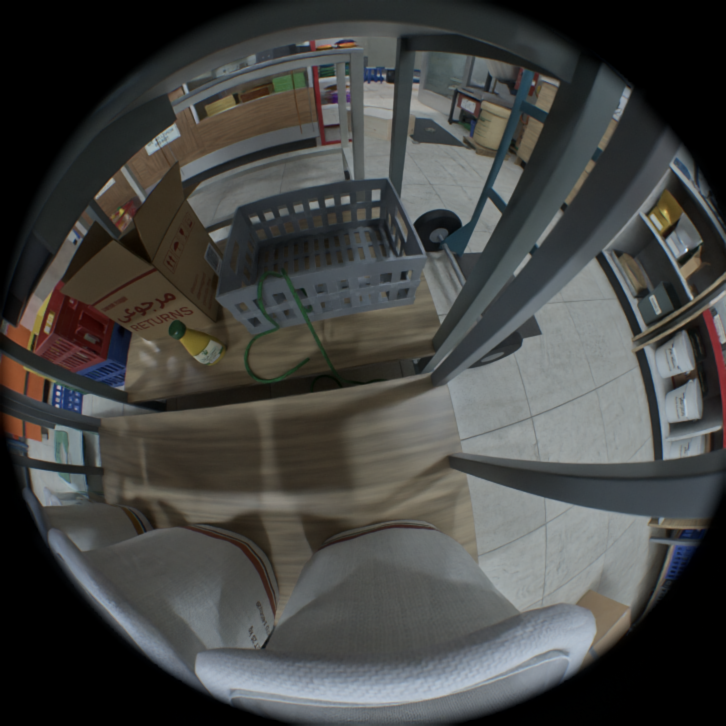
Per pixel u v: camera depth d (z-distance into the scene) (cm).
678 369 45.5
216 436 39.7
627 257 78.0
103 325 46.9
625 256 78.4
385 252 61.5
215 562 19.8
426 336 53.5
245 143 100.0
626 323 79.9
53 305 28.2
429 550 21.5
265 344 52.5
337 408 42.3
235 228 45.4
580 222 8.2
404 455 39.7
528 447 62.6
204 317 50.4
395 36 14.6
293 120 95.2
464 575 15.3
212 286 52.7
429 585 14.1
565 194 13.0
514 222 18.5
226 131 85.3
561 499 11.8
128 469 34.6
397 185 58.6
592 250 8.9
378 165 109.9
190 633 6.3
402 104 33.5
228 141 93.3
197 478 36.4
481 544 52.8
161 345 52.2
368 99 189.6
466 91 101.7
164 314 43.9
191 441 38.9
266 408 41.9
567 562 45.6
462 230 68.5
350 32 11.6
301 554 32.8
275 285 39.1
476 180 108.7
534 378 70.1
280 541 33.5
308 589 16.0
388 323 54.4
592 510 52.2
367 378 69.8
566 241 9.7
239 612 15.3
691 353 38.9
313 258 60.0
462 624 8.3
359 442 40.4
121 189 75.2
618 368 71.4
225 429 40.2
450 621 8.9
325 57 23.1
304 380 69.3
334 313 53.2
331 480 38.0
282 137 105.4
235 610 15.0
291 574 31.0
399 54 19.8
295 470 38.4
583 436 62.7
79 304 31.0
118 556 9.1
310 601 13.7
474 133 116.5
